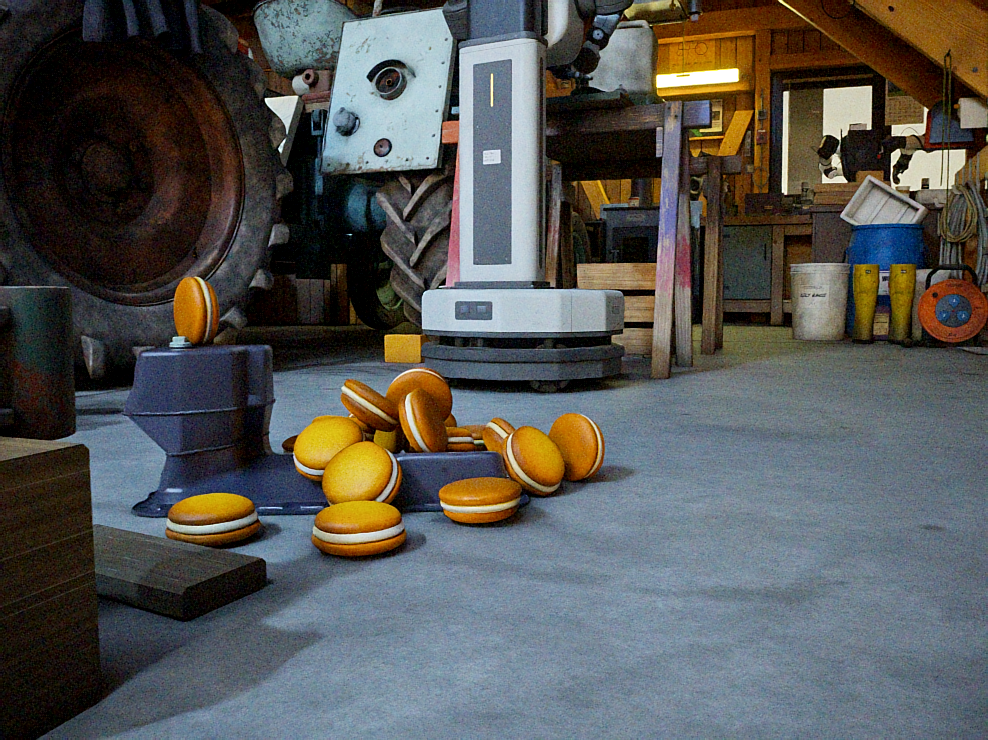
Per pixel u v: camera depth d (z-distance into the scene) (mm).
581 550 753
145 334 2070
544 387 1972
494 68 1973
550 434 1055
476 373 1958
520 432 956
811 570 693
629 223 6862
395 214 2852
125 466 1113
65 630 439
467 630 571
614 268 3093
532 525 835
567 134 2564
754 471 1089
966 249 4664
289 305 6471
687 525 834
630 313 3085
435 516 869
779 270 6531
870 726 437
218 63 2229
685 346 2674
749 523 840
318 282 6357
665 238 2360
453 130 2703
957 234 4127
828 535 795
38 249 1842
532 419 1550
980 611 596
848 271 4298
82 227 2014
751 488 993
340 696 475
